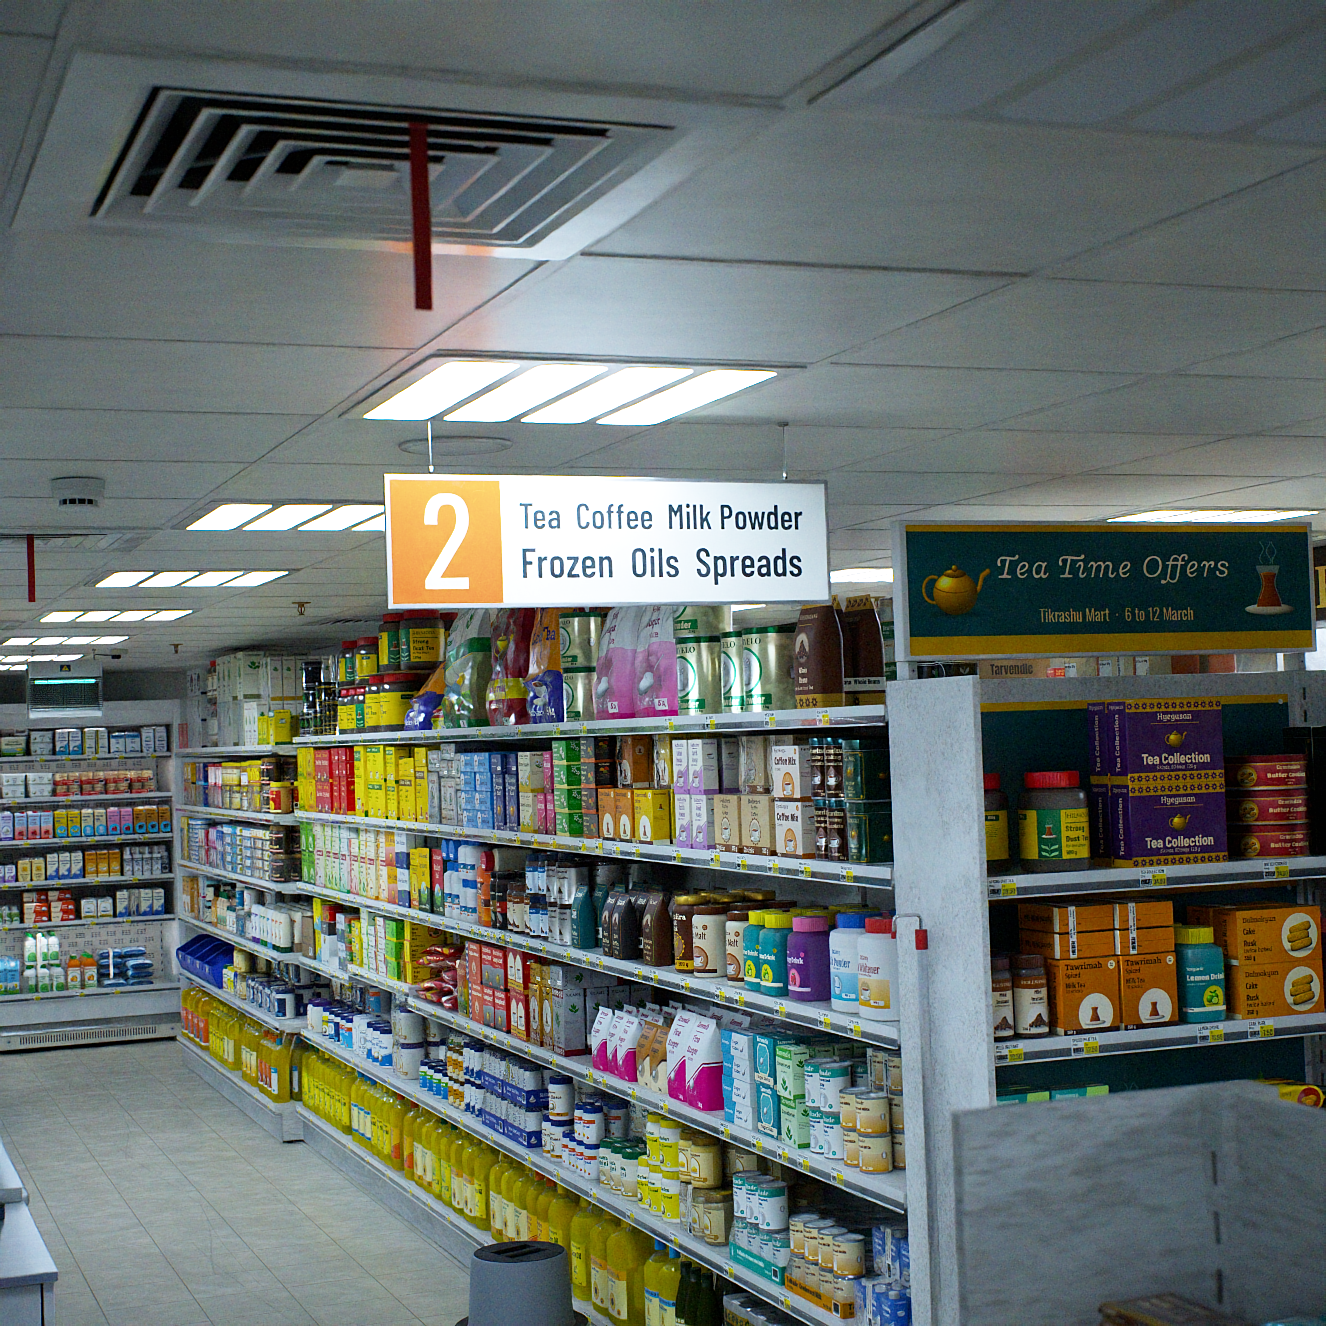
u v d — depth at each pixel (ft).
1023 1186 5.927
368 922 29.063
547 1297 19.410
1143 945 14.257
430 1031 27.665
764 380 10.822
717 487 12.249
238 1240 26.443
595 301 8.829
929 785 14.220
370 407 11.257
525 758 22.389
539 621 22.435
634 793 19.427
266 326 9.125
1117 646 15.152
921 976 14.140
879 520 18.513
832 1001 15.786
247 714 35.080
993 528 14.833
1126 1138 6.052
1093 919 14.160
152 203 6.923
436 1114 26.191
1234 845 14.827
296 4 5.195
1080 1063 15.000
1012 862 14.876
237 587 23.731
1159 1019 14.266
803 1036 16.841
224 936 37.053
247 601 26.055
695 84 5.941
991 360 10.609
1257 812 14.722
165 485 14.455
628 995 21.686
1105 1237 6.014
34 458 12.930
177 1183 30.063
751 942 17.116
